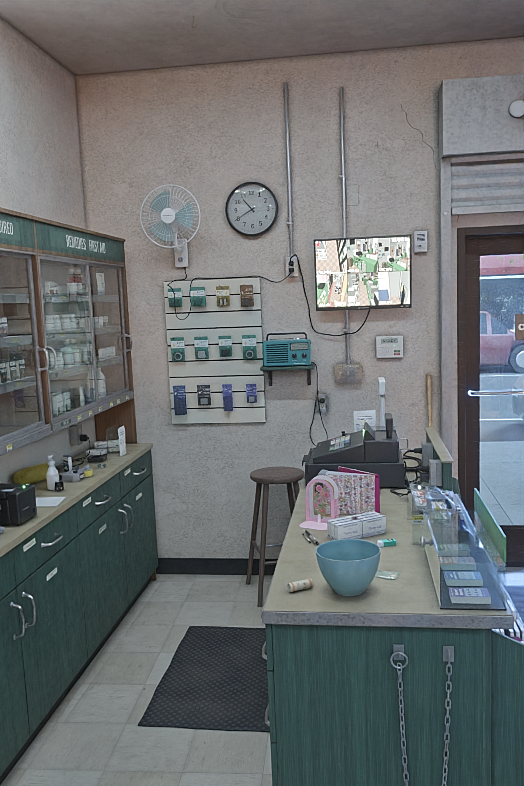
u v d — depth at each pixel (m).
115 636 3.774
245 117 4.164
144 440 4.524
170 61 4.076
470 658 1.862
